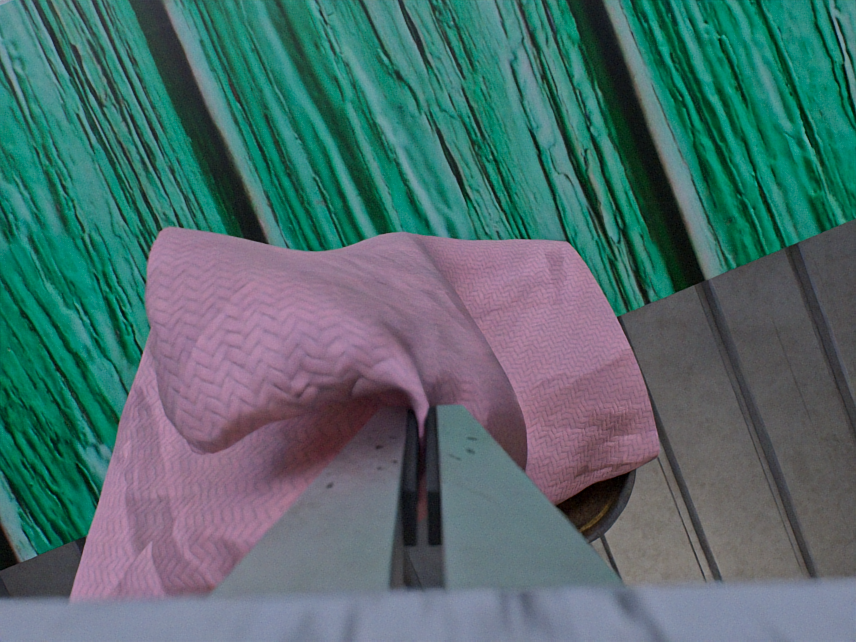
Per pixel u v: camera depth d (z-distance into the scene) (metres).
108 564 0.152
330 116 0.345
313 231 0.350
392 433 0.097
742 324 0.361
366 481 0.079
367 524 0.067
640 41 0.346
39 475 0.357
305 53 0.342
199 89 0.342
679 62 0.347
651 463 0.366
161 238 0.139
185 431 0.112
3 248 0.346
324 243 0.350
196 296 0.117
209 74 0.341
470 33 0.343
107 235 0.347
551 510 0.069
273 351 0.104
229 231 0.349
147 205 0.346
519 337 0.301
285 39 0.341
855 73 0.350
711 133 0.351
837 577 0.375
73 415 0.355
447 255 0.304
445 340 0.145
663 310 0.359
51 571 0.363
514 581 0.056
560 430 0.284
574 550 0.061
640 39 0.345
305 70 0.342
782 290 0.360
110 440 0.357
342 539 0.064
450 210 0.351
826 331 0.366
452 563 0.059
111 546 0.155
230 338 0.108
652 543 0.370
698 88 0.348
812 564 0.376
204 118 0.343
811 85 0.350
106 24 0.338
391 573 0.059
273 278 0.119
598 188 0.352
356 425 0.128
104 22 0.338
